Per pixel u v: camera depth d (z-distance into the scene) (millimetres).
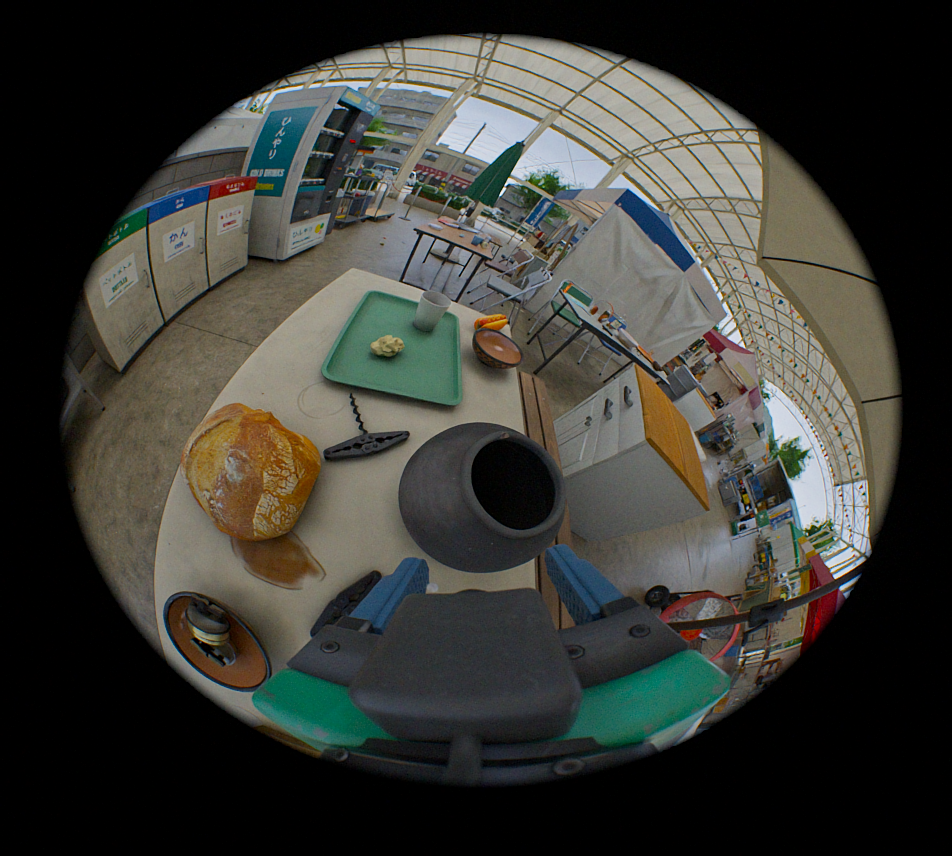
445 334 605
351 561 237
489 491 380
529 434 961
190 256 501
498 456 375
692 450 961
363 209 2463
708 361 4917
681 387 4088
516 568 332
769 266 683
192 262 548
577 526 1204
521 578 323
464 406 492
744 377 3775
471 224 6774
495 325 697
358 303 494
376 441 357
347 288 541
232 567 143
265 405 288
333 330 439
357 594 212
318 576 203
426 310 512
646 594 1154
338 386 377
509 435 265
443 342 580
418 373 480
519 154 1616
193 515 144
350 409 365
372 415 380
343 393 374
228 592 118
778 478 3751
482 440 242
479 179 1960
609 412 1058
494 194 2144
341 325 457
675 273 2230
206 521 154
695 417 3588
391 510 306
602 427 1058
